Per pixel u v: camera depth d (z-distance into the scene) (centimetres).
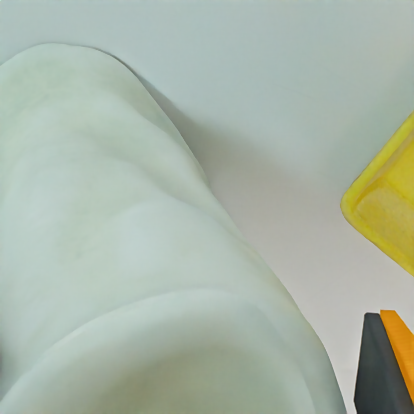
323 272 24.2
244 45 22.1
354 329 24.9
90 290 12.3
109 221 13.9
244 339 11.6
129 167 16.0
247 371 12.1
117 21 21.3
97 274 12.6
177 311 11.1
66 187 15.1
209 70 22.1
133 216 13.5
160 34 21.6
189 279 12.0
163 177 16.3
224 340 11.6
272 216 23.5
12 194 16.4
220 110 22.4
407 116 23.5
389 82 23.1
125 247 12.8
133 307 11.1
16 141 18.8
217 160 22.8
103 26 21.3
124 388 11.5
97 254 13.1
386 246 22.1
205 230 13.2
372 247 24.3
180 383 12.2
